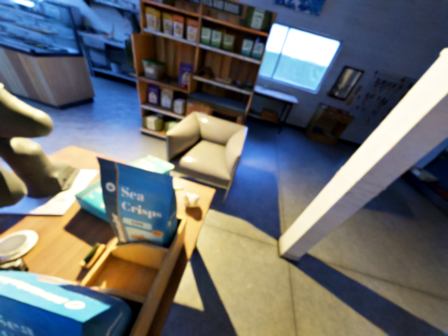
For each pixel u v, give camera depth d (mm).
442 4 2779
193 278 1198
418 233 2178
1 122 499
